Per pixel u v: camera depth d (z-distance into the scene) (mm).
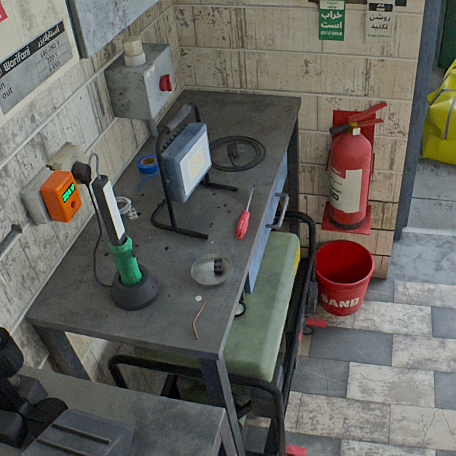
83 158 1022
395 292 1984
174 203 1169
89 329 875
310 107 1630
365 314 1898
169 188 1037
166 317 901
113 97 1173
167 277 982
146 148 1360
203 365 881
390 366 1707
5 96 645
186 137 1049
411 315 1888
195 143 1056
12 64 653
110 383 1263
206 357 852
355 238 1935
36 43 700
